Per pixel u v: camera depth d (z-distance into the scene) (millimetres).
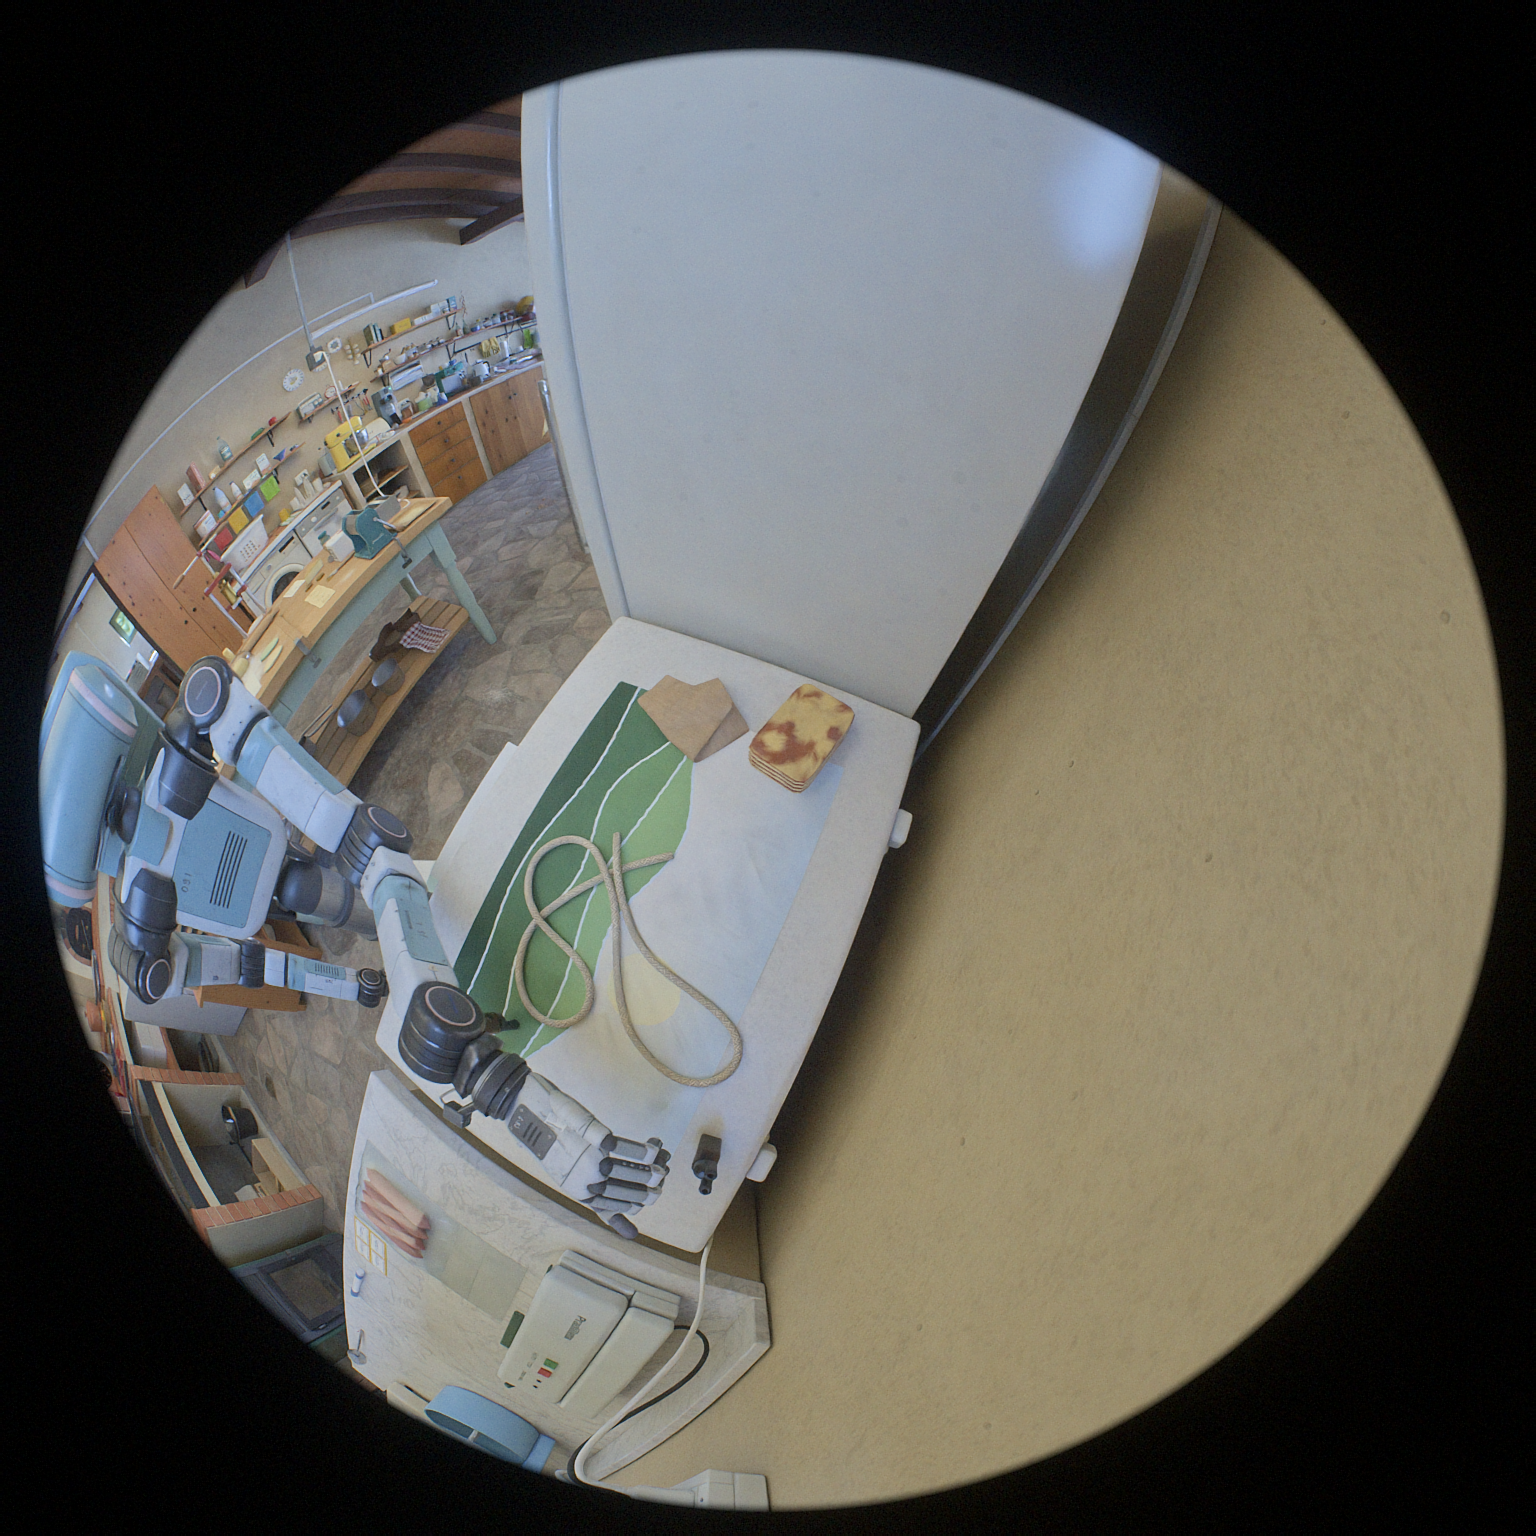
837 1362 89
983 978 326
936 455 298
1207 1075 79
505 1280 181
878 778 556
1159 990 136
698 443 372
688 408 332
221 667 177
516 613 1788
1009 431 243
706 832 509
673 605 646
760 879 489
